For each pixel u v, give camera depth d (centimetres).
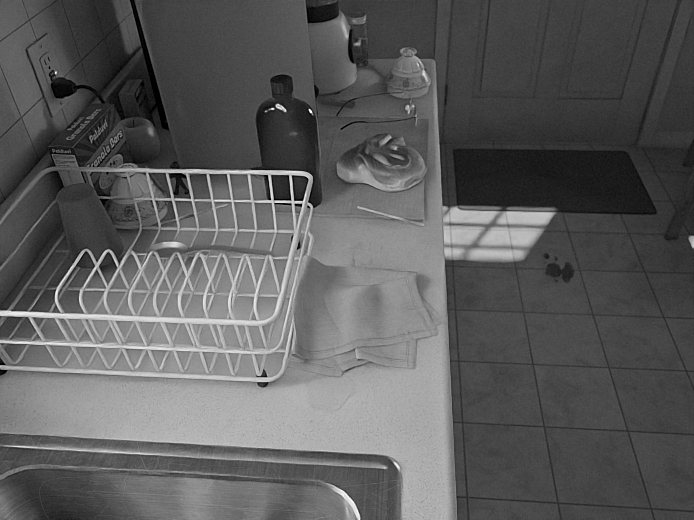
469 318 207.9
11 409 72.3
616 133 286.7
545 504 157.0
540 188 265.1
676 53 259.4
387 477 63.8
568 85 274.1
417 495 62.5
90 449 67.5
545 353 195.2
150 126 112.1
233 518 69.0
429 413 70.1
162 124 123.7
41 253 94.6
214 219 100.0
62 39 103.7
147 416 71.0
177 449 67.0
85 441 68.2
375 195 103.0
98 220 85.3
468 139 295.1
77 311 84.6
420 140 116.6
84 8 110.4
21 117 93.3
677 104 275.2
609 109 279.4
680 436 170.9
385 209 99.9
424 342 78.3
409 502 62.0
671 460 165.4
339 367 75.4
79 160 93.7
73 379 75.5
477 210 254.5
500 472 164.2
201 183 108.4
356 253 92.2
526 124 287.6
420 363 75.7
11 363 73.7
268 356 77.3
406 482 63.7
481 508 156.8
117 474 65.7
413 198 102.0
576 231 242.2
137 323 66.3
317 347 77.5
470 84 277.3
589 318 206.2
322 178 107.5
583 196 259.6
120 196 96.1
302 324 79.0
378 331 79.0
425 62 145.6
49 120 100.6
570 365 191.2
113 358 77.9
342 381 73.9
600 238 238.4
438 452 66.2
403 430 68.5
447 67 277.8
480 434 173.3
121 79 119.6
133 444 67.7
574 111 281.4
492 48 266.3
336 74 130.2
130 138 109.9
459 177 273.7
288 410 71.0
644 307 209.3
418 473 64.4
